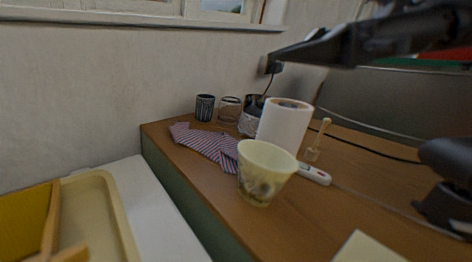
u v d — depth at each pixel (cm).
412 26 18.2
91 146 49.9
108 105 48.1
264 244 21.0
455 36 17.2
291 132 26.2
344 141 42.4
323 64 21.8
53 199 23.8
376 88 55.0
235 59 66.1
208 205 27.2
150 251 22.6
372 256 19.6
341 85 65.0
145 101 53.4
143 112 54.4
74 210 28.0
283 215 24.5
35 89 38.7
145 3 56.6
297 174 32.2
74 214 27.3
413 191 28.2
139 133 56.5
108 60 44.1
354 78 60.6
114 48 43.8
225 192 28.5
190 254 22.2
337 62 21.8
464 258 19.4
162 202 29.6
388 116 53.2
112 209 26.6
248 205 26.1
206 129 49.8
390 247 20.5
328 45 21.8
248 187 25.7
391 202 26.3
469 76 41.6
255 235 22.0
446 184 23.0
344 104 63.6
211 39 57.4
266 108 28.8
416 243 20.9
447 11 17.2
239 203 26.5
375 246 20.6
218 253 27.3
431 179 30.7
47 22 37.6
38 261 16.4
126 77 47.9
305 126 25.8
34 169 44.3
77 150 48.2
